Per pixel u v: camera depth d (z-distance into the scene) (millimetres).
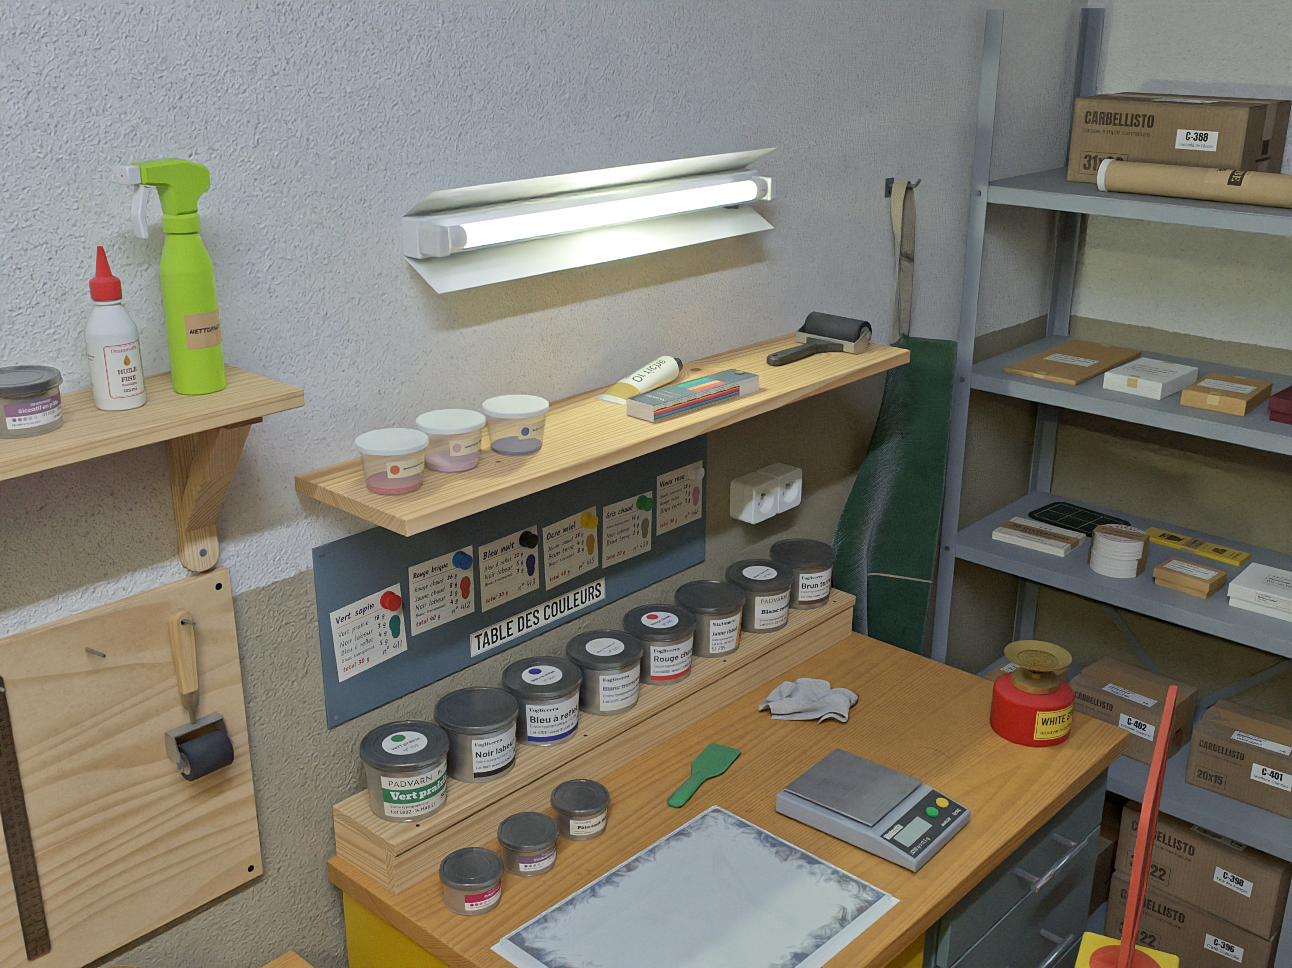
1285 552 2695
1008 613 3095
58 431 1209
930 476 2448
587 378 1873
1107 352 2690
